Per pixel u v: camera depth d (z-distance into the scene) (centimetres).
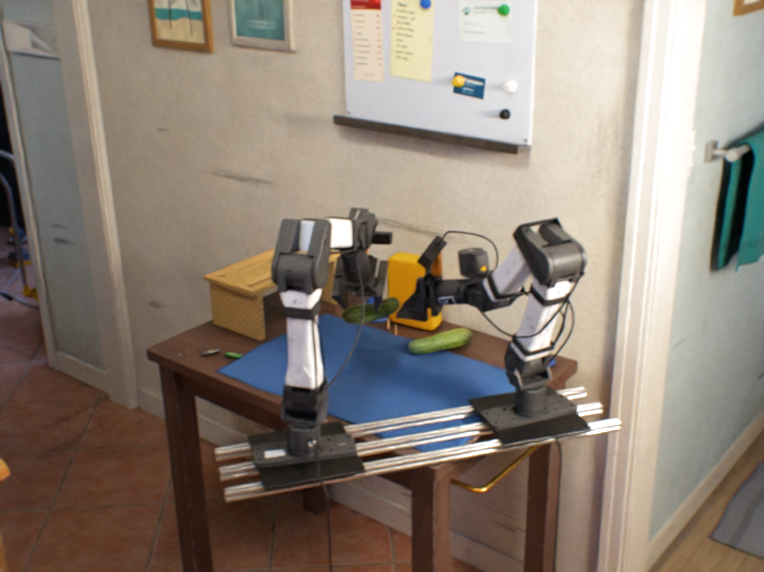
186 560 261.8
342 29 245.2
